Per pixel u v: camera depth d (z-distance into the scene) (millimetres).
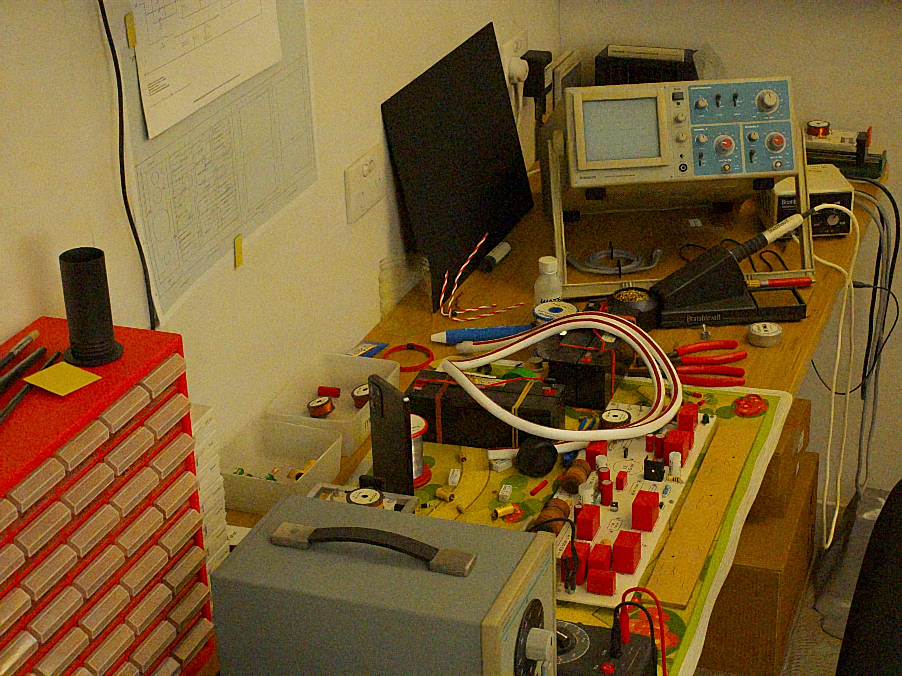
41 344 1553
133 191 1751
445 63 2525
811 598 3108
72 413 1428
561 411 2063
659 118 2405
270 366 2101
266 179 2028
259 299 2051
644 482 1952
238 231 1978
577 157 2397
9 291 1569
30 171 1578
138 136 1747
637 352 2163
